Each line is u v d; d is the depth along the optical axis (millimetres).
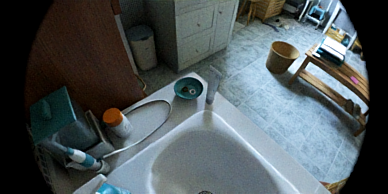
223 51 2129
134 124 461
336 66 1300
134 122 465
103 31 317
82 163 286
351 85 1207
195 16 1394
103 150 360
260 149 427
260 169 381
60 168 331
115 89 444
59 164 338
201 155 500
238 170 449
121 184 342
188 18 1348
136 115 480
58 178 295
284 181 357
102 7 284
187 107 506
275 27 2676
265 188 381
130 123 462
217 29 1719
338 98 1504
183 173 477
